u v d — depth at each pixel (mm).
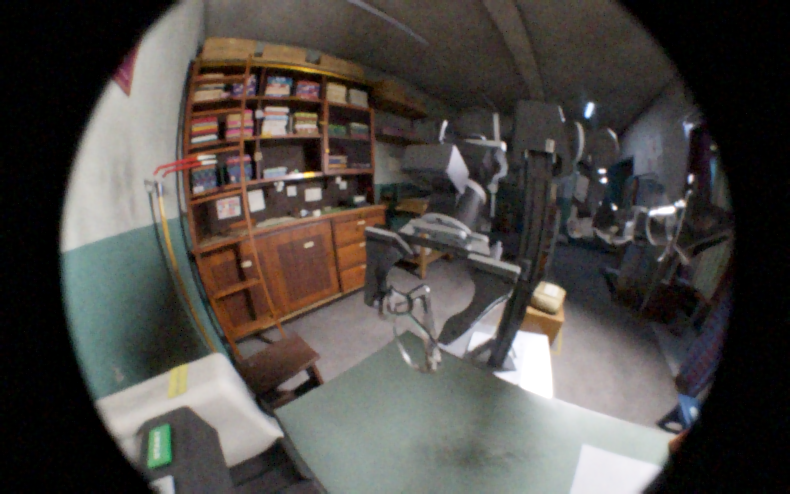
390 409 209
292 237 1315
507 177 4199
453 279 2165
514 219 4093
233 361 903
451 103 2831
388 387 245
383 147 2187
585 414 128
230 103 755
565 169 272
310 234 1420
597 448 75
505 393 211
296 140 1297
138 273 216
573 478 59
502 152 195
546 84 1424
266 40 754
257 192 1325
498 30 796
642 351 616
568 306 1439
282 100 1013
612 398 477
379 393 235
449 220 166
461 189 146
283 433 140
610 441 71
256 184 1179
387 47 1274
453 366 276
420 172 136
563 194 3304
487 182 218
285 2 420
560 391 699
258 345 1143
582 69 814
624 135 1470
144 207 267
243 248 1037
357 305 1735
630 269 1162
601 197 285
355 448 152
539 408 170
